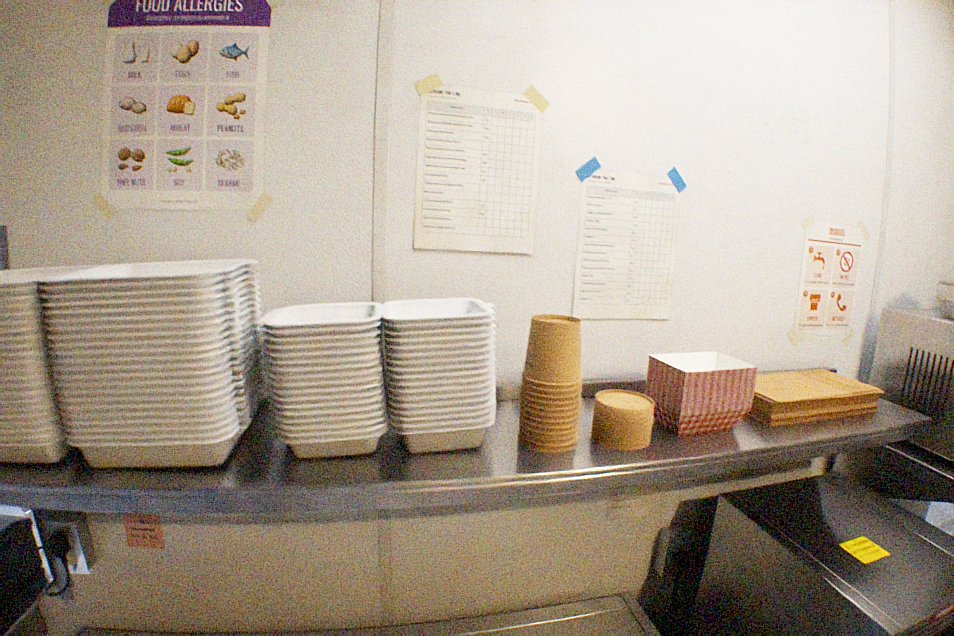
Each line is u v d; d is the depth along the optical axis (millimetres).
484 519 969
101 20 631
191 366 527
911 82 1034
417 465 639
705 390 741
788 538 812
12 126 625
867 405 877
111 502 507
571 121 852
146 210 713
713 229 964
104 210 694
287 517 870
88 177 677
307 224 782
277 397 599
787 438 762
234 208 747
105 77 652
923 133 1073
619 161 888
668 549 1051
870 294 1116
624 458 685
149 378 523
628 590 1104
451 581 981
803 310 1064
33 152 643
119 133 677
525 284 892
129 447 532
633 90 868
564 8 808
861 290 1105
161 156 702
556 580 1045
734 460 714
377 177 792
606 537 1053
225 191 739
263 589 886
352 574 925
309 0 710
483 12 778
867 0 957
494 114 818
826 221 1036
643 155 897
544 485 640
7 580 691
